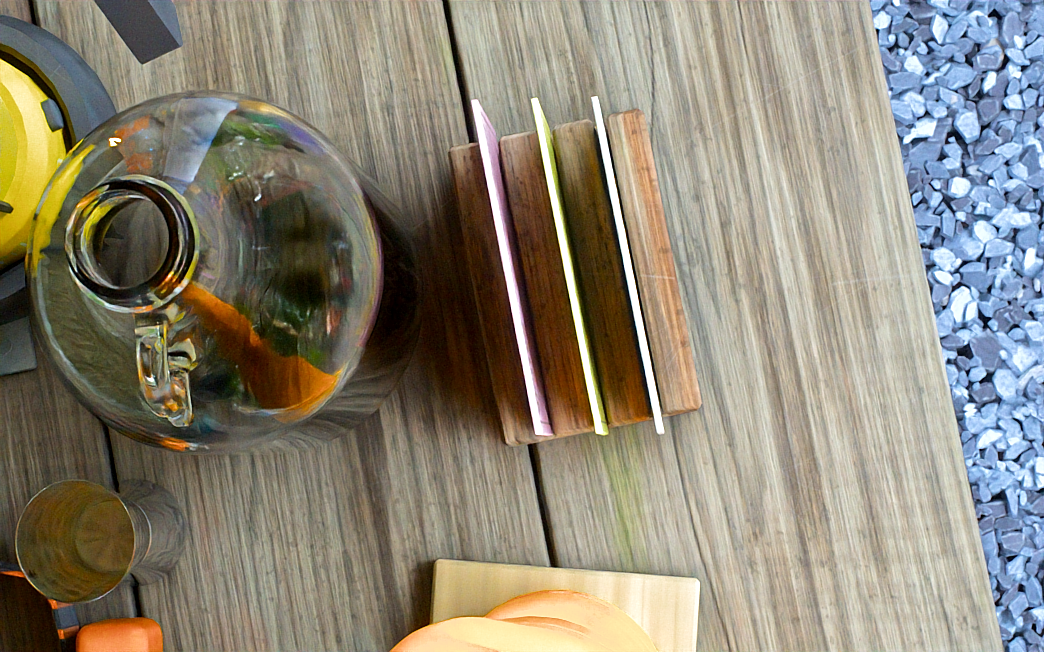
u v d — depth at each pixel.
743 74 0.892
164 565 0.888
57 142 0.877
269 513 0.896
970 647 0.871
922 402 0.878
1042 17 1.701
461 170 0.864
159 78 0.911
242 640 0.894
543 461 0.889
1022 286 1.710
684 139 0.892
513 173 0.863
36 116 0.862
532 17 0.900
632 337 0.856
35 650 0.901
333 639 0.891
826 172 0.887
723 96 0.892
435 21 0.903
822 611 0.876
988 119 1.694
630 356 0.855
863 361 0.881
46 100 0.871
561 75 0.898
